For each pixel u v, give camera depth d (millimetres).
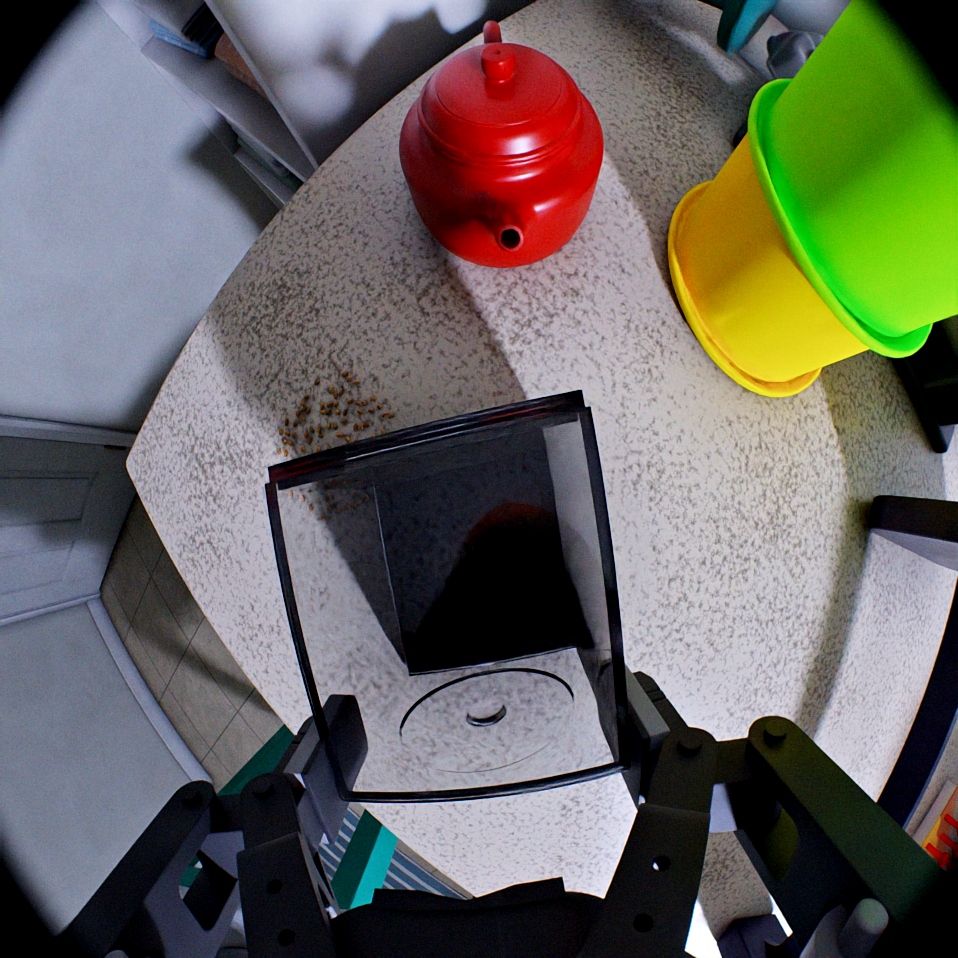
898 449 136
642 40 145
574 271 151
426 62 177
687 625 148
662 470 149
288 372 161
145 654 1173
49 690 749
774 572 144
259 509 163
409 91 157
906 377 129
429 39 162
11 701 585
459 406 155
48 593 885
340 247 159
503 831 154
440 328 155
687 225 136
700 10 141
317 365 160
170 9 208
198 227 764
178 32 222
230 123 515
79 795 634
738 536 146
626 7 145
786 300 93
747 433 145
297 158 266
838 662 140
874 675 137
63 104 274
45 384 582
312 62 129
